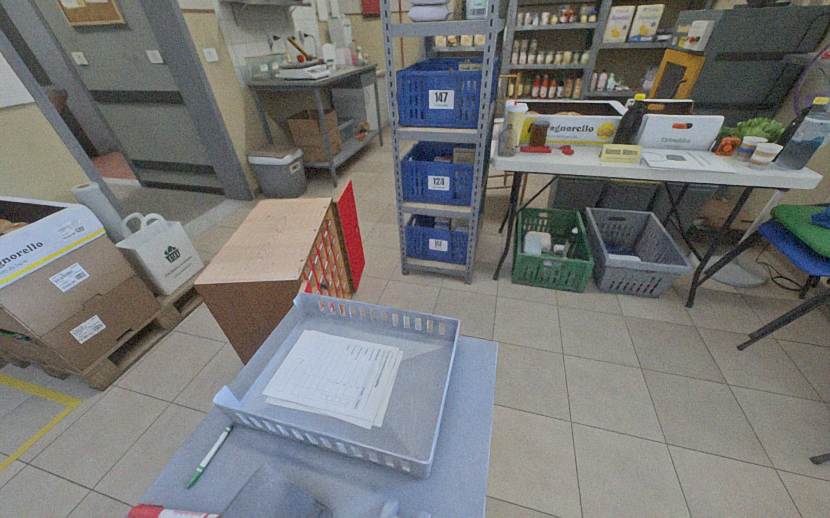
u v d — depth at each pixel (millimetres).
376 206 2729
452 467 447
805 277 1775
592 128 1470
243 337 1164
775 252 1984
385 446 469
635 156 1324
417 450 463
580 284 1753
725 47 1979
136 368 1487
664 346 1487
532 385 1352
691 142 1406
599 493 1039
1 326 1194
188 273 1770
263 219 1321
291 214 1348
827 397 1268
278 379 561
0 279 1051
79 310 1274
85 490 1095
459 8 1563
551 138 1538
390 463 437
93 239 1287
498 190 2902
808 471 1069
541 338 1548
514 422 1231
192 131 2681
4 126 1424
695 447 1139
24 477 1134
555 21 3366
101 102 2746
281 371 574
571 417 1238
